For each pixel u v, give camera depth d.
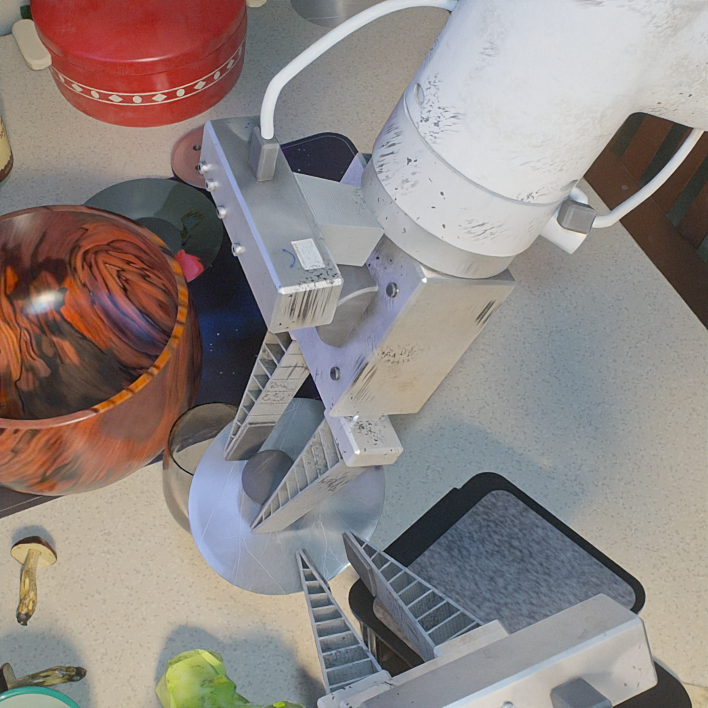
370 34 1.343
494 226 0.445
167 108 1.219
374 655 0.898
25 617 0.917
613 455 1.022
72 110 1.262
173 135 1.243
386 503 0.991
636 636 0.370
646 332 1.100
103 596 0.938
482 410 1.047
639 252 1.158
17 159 1.219
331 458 0.542
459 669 0.370
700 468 1.015
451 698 0.356
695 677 0.906
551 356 1.083
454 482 1.004
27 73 1.296
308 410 0.642
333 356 0.510
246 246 0.439
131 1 1.178
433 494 0.997
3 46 1.321
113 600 0.936
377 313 0.483
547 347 1.088
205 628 0.924
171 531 0.972
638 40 0.390
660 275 1.141
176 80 1.190
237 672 0.903
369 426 0.529
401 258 0.469
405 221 0.455
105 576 0.948
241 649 0.914
